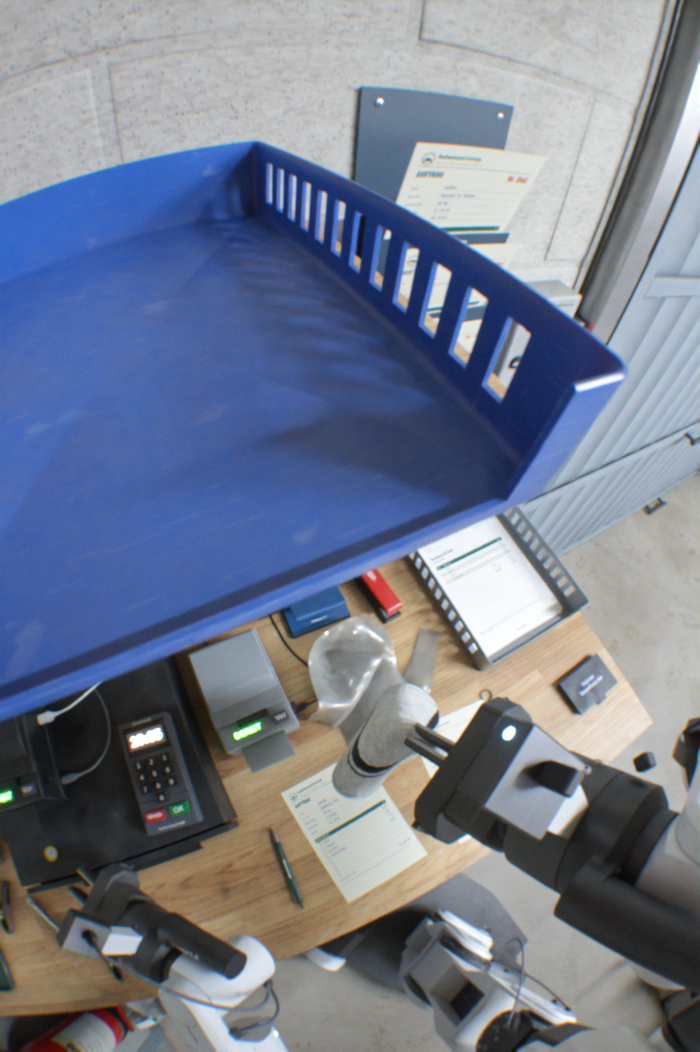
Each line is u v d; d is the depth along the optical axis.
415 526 0.149
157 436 0.164
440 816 0.272
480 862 1.322
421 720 0.418
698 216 0.496
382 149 0.308
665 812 0.184
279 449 0.163
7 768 0.454
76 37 0.133
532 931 1.169
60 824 0.491
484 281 0.146
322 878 0.571
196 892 0.540
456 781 0.281
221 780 0.635
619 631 1.836
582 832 0.190
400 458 0.165
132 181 0.243
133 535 0.140
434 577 0.793
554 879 0.193
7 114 0.155
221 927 0.513
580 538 2.014
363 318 0.217
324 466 0.160
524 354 0.144
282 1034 0.929
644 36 0.225
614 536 2.122
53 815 0.496
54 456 0.157
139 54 0.168
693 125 0.312
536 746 0.164
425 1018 0.986
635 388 0.905
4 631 0.118
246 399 0.177
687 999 0.192
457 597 0.838
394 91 0.262
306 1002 1.014
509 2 0.195
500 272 0.137
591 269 0.535
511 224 0.438
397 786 0.656
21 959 0.410
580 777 0.148
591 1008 0.951
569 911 0.156
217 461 0.159
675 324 0.761
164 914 0.366
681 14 0.185
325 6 0.180
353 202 0.194
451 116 0.297
